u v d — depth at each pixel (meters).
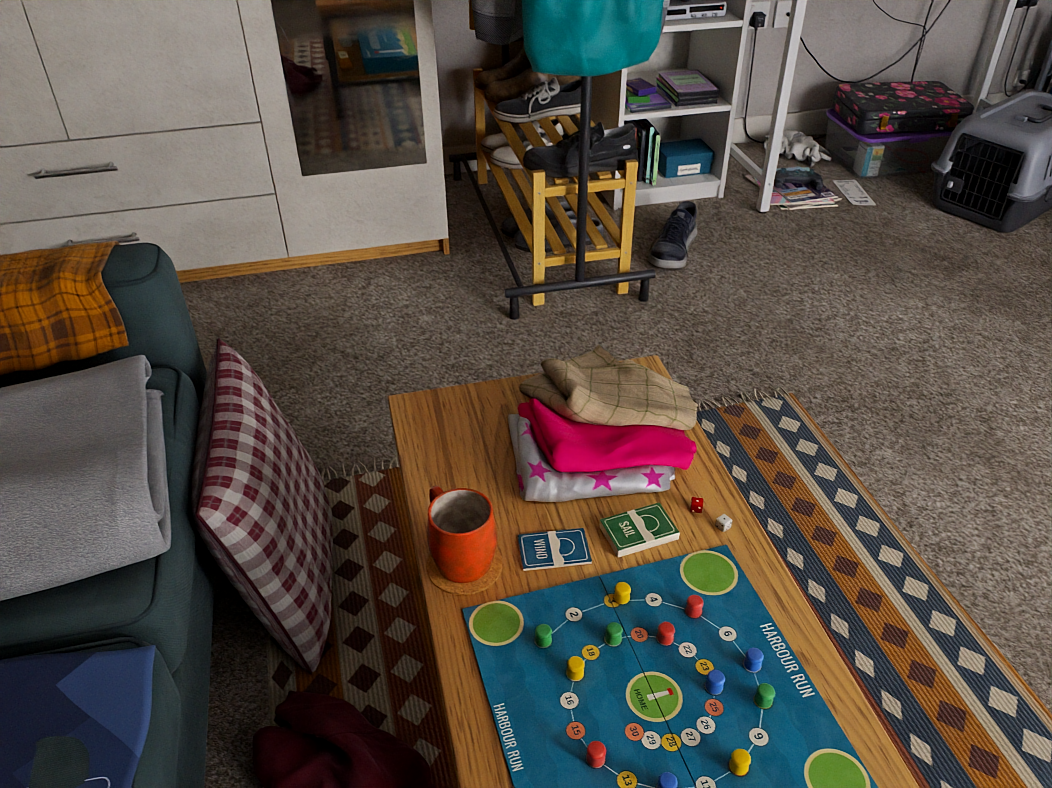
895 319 2.291
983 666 1.463
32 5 1.920
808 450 1.887
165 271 1.400
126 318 1.371
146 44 2.023
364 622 1.542
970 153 2.852
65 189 2.182
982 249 2.580
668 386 1.343
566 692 0.947
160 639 1.059
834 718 0.920
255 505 1.283
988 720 1.384
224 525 1.227
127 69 2.046
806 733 0.907
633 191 2.208
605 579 1.069
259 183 2.291
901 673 1.453
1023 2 3.102
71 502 1.037
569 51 1.838
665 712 0.928
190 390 1.408
